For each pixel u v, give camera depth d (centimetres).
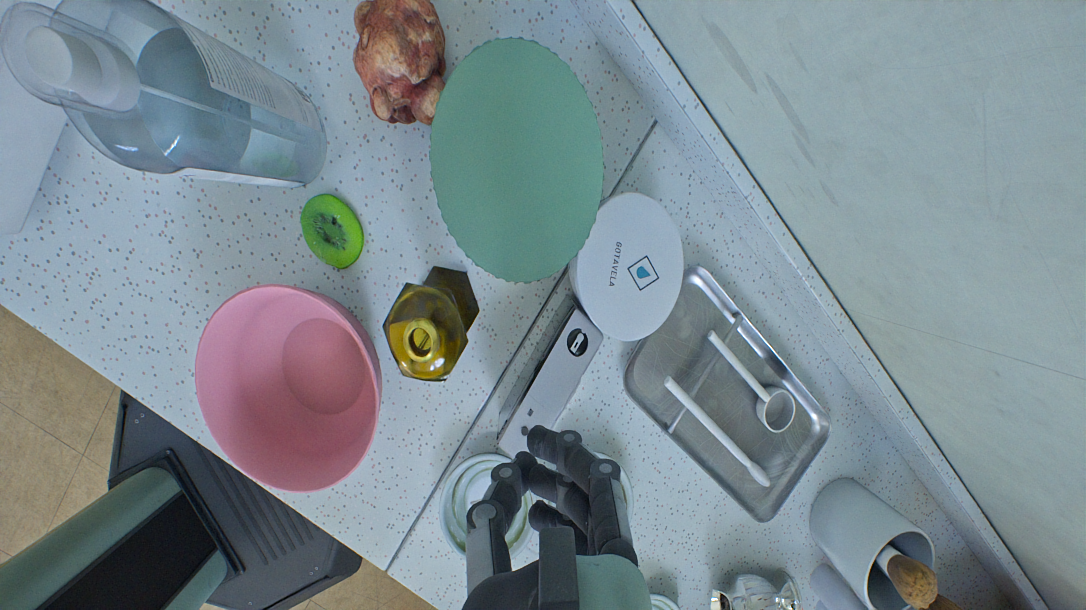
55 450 110.3
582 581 17.8
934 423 42.9
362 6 30.3
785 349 46.8
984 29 15.4
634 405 45.6
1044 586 51.2
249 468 34.7
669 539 50.3
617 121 38.7
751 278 44.2
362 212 37.2
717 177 37.4
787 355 47.0
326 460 38.1
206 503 94.3
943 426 41.7
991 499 45.2
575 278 35.7
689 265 42.9
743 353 45.8
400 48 29.2
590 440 45.7
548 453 27.2
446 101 26.8
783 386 47.6
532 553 47.9
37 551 66.9
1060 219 18.1
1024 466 35.0
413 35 29.7
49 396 107.2
